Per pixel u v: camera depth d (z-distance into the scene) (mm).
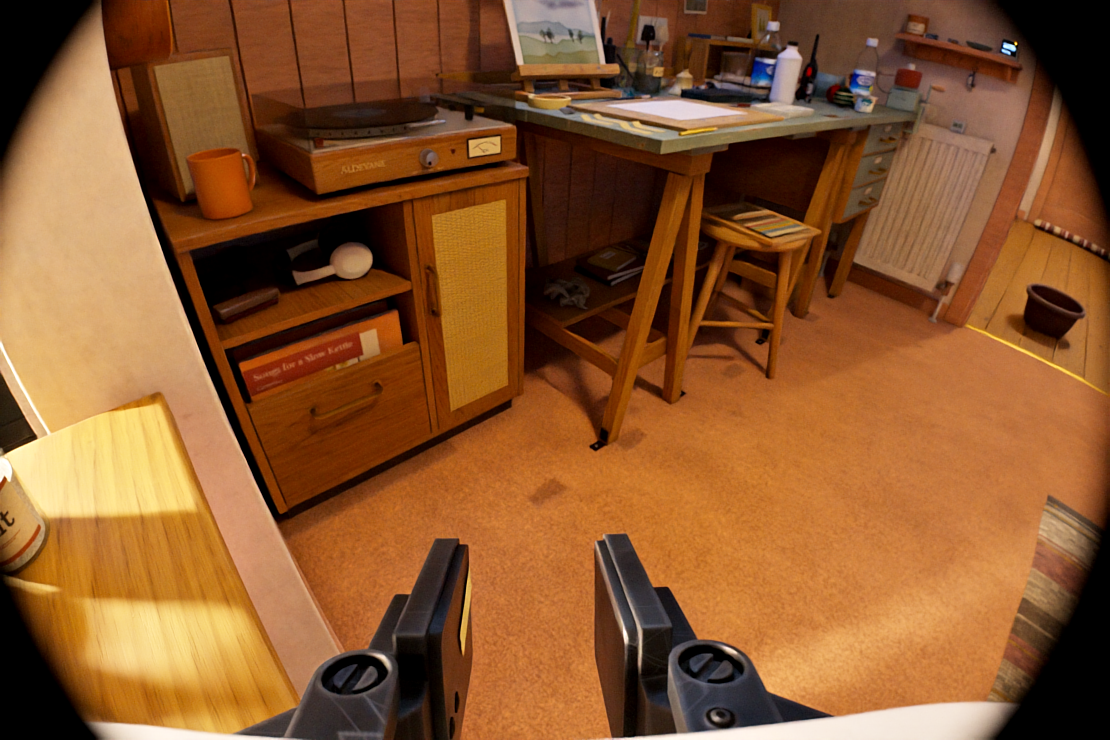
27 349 240
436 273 999
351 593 978
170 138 756
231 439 354
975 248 1845
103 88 215
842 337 1868
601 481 1247
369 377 1046
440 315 1051
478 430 1382
